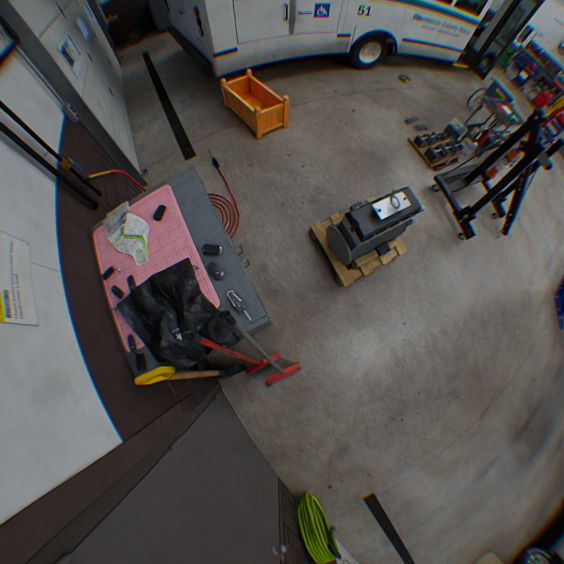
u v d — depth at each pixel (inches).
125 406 26.88
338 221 73.49
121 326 34.69
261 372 73.96
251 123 85.10
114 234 37.21
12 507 4.43
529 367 70.85
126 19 94.37
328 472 67.22
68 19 26.89
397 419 70.40
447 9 47.03
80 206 36.03
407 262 79.98
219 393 67.69
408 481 64.75
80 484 11.36
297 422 71.00
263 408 71.89
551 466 54.43
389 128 91.11
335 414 71.35
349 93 95.21
